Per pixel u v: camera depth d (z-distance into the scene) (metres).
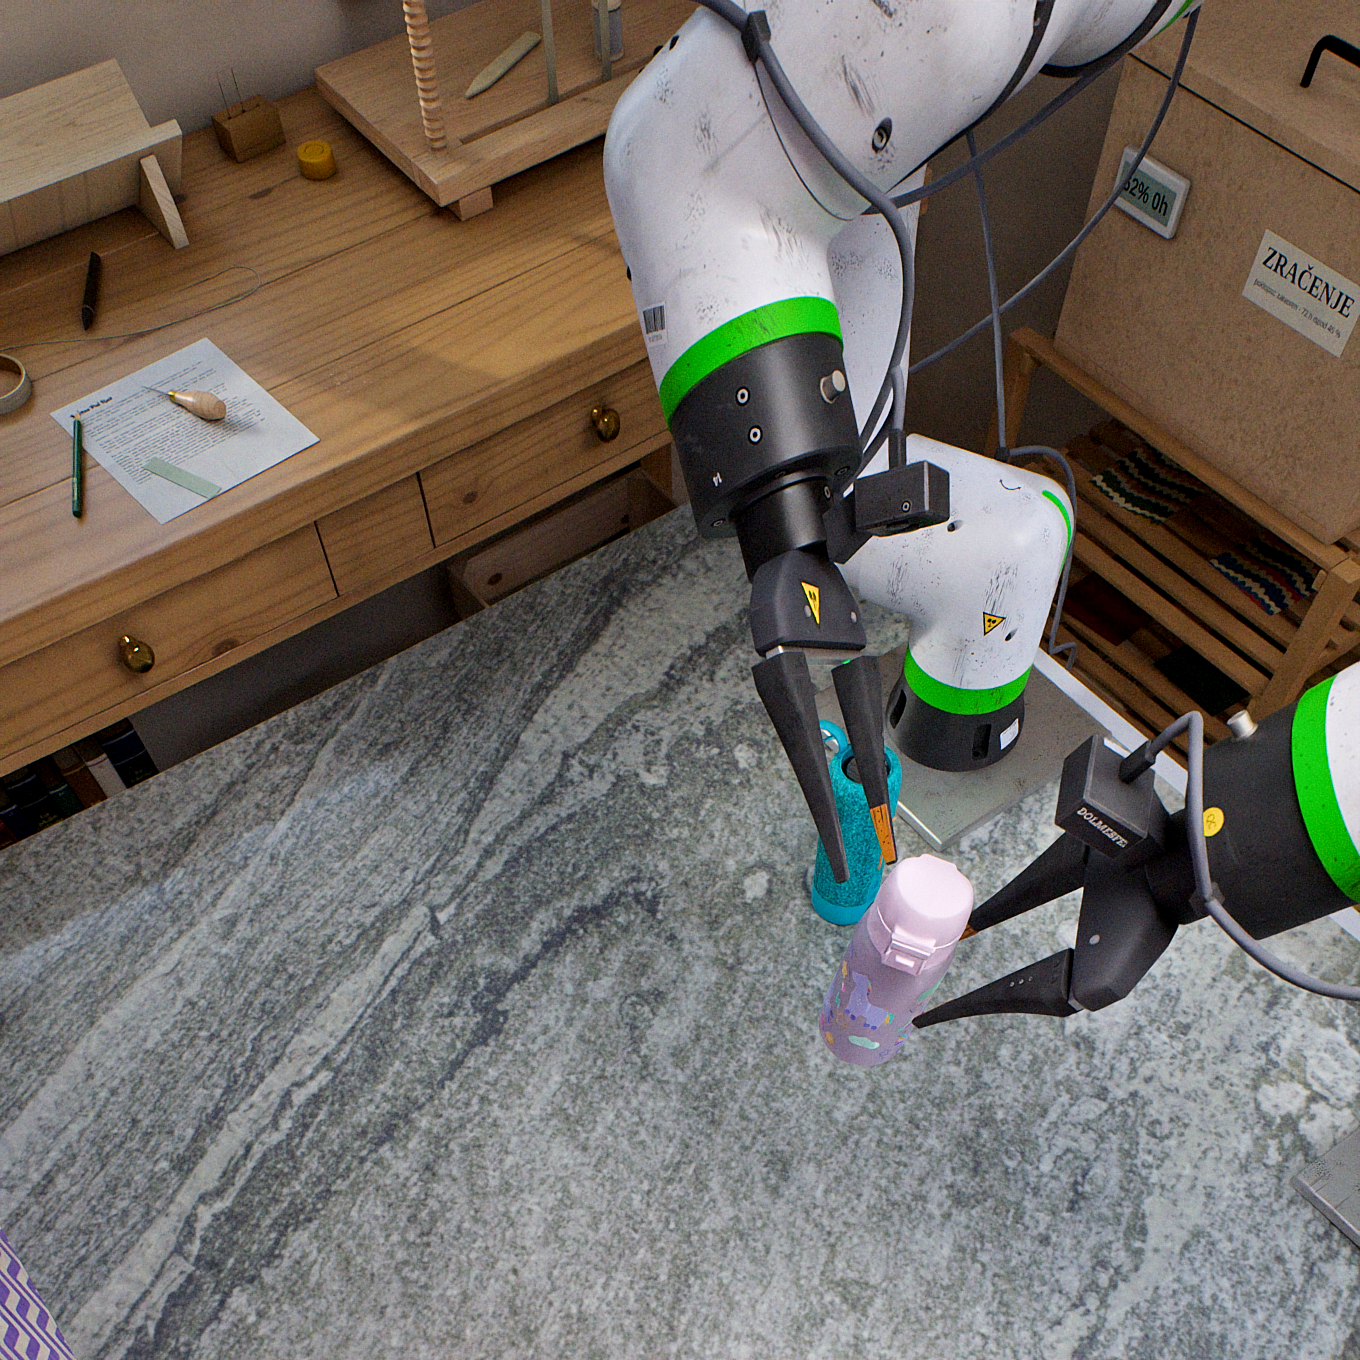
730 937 1.216
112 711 1.323
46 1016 1.188
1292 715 0.530
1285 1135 1.114
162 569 1.208
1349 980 1.180
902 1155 1.113
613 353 1.333
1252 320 1.388
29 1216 1.101
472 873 1.254
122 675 1.298
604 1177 1.109
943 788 1.269
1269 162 1.292
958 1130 1.122
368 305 1.338
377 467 1.264
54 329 1.325
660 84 0.577
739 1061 1.157
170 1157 1.124
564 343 1.310
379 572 1.391
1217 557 1.710
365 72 1.433
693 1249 1.078
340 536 1.332
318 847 1.270
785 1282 1.063
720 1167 1.111
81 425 1.257
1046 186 1.931
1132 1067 1.146
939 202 2.101
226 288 1.351
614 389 1.404
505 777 1.305
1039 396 2.139
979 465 1.082
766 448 0.618
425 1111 1.140
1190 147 1.347
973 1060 1.153
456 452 1.305
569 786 1.299
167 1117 1.141
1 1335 0.906
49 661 1.243
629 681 1.358
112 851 1.270
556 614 1.401
